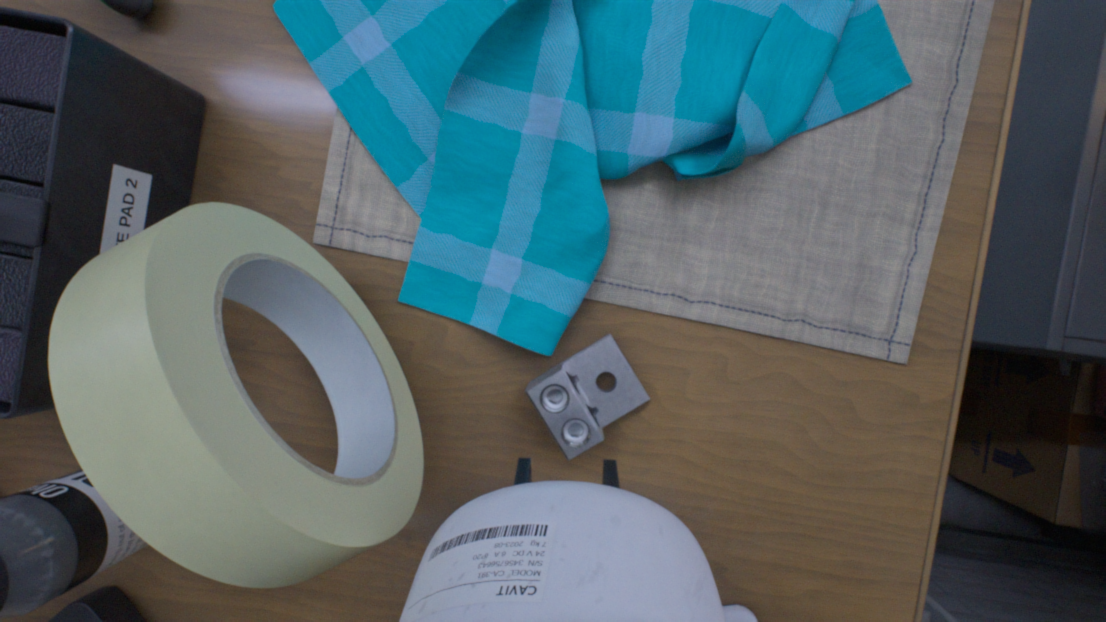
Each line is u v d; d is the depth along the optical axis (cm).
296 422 21.6
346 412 19.1
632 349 21.0
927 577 21.1
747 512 21.1
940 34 20.1
